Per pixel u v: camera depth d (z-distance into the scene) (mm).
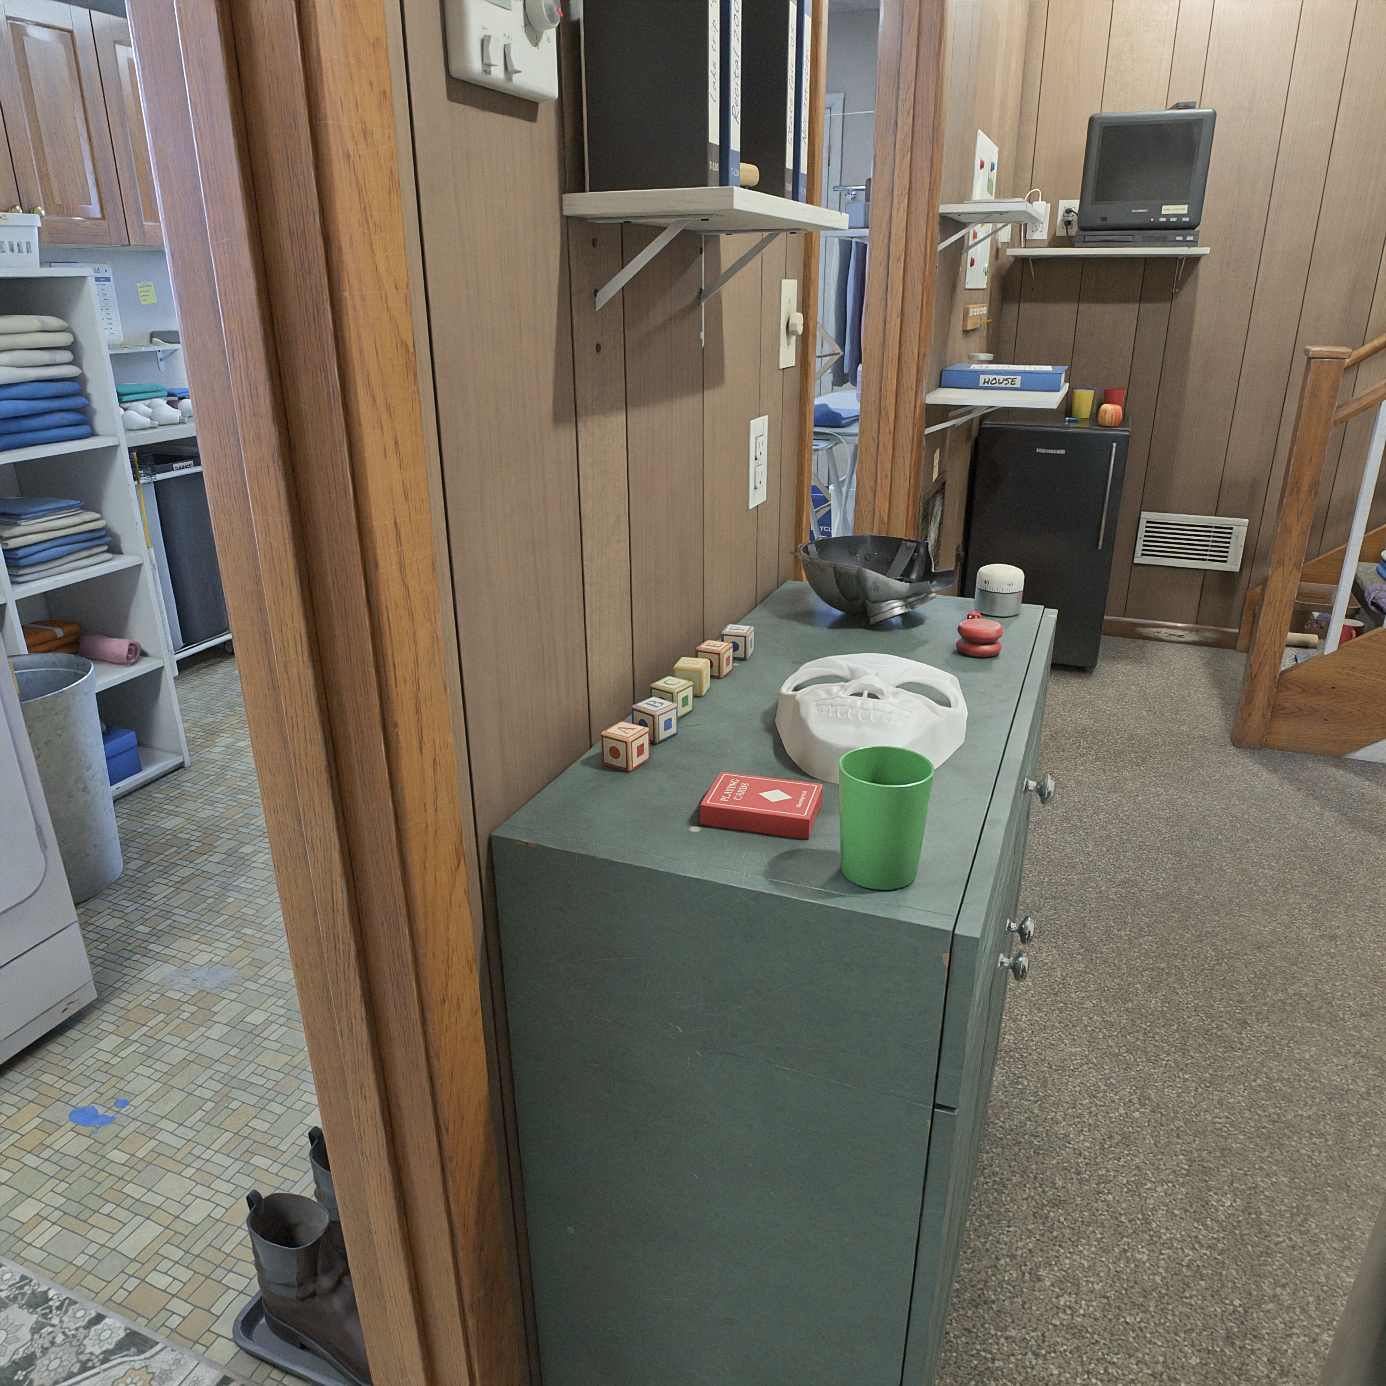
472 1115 867
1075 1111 1689
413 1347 950
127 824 2618
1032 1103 1707
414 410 666
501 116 731
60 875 1823
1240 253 3385
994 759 975
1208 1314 1345
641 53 779
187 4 557
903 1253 841
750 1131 857
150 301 3887
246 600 710
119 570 2752
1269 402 3505
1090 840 2516
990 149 2927
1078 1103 1705
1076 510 3366
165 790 2796
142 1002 1961
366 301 615
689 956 815
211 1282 1401
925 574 1410
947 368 2681
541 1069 926
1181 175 3045
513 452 808
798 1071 815
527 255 787
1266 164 3273
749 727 1049
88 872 2280
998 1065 1792
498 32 682
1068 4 3321
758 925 779
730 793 872
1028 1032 1871
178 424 3381
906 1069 774
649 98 788
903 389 2378
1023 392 2546
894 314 2318
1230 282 3425
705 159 789
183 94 590
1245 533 3655
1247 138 3268
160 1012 1934
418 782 734
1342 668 2855
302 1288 1263
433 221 677
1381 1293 799
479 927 858
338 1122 886
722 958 803
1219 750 2995
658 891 804
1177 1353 1296
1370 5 3034
